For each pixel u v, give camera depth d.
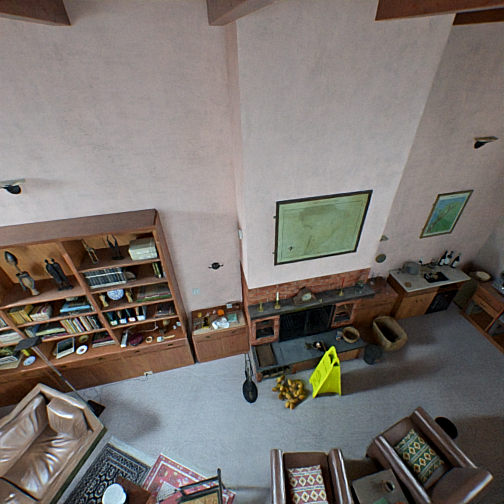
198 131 2.647
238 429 3.559
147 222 2.780
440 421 3.448
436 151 3.440
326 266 3.396
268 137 2.256
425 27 2.032
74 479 3.166
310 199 2.698
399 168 2.753
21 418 3.023
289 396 3.832
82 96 2.273
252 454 3.340
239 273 3.929
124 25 2.071
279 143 2.308
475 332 4.704
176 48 2.226
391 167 2.723
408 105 2.371
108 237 3.097
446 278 4.531
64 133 2.401
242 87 1.991
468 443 3.406
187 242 3.397
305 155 2.429
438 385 3.985
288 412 3.716
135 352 3.773
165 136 2.605
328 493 2.726
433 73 2.253
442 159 3.538
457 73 2.896
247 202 2.582
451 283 4.803
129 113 2.424
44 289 3.088
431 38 2.087
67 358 3.567
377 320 4.650
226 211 3.259
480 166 3.763
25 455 3.048
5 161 2.425
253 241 2.884
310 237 3.026
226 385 4.020
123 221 2.801
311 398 3.859
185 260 3.560
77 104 2.298
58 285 3.137
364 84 2.178
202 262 3.646
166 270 3.090
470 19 2.365
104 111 2.372
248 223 2.730
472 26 2.649
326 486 2.769
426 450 2.914
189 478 3.157
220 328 3.917
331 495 2.715
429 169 3.588
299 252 3.126
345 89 2.167
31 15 1.463
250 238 2.851
